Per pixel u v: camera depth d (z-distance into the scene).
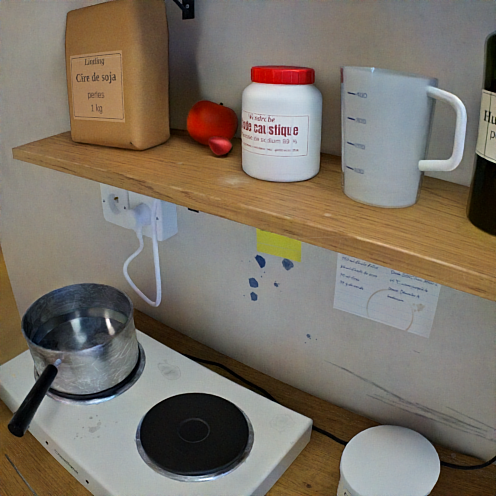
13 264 1.359
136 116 0.510
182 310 0.840
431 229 0.329
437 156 0.456
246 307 0.731
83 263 1.020
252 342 0.754
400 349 0.578
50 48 0.813
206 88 0.615
